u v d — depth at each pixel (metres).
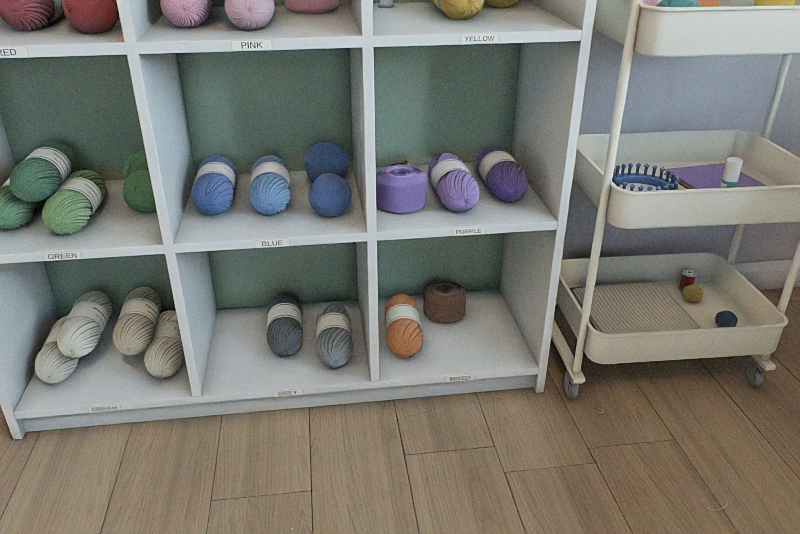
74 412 1.355
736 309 1.533
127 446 1.353
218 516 1.204
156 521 1.195
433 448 1.347
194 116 1.422
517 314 1.590
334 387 1.410
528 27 1.133
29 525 1.188
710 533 1.171
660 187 1.278
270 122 1.449
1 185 1.352
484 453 1.335
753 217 1.227
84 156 1.433
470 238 1.651
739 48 1.072
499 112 1.504
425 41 1.090
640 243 1.753
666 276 1.634
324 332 1.458
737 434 1.377
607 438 1.370
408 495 1.244
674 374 1.546
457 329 1.580
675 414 1.431
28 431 1.388
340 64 1.409
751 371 1.493
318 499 1.236
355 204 1.353
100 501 1.233
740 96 1.589
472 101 1.484
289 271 1.631
